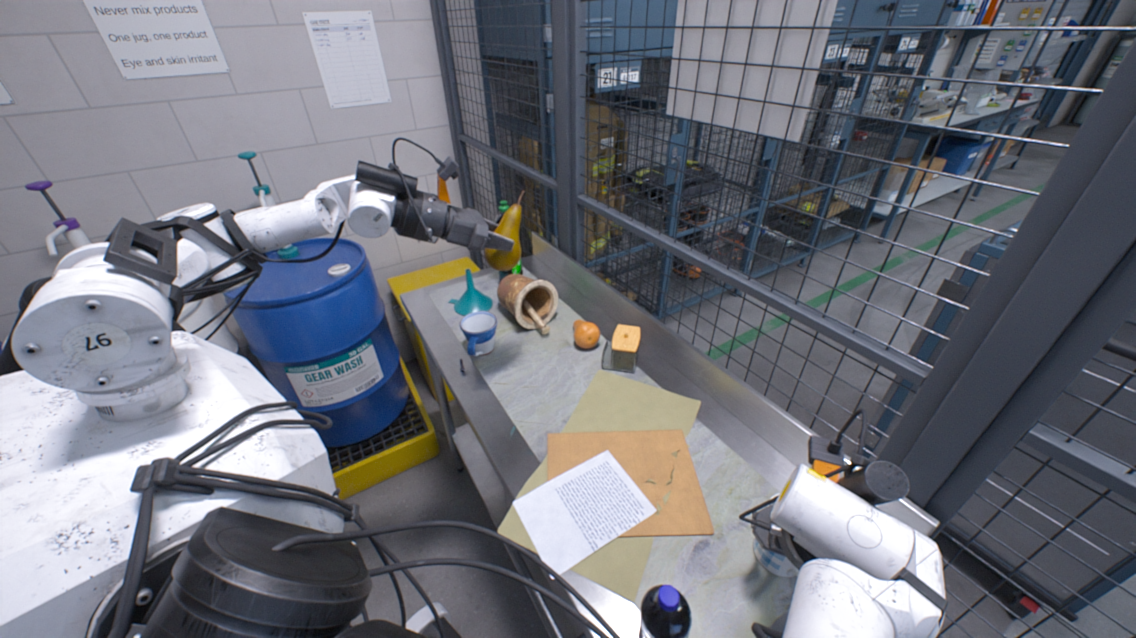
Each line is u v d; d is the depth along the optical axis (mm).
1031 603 1279
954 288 1199
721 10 724
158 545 256
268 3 1483
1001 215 3880
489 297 1333
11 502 249
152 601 246
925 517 639
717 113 793
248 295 1452
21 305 399
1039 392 503
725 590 646
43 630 225
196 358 386
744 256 2770
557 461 836
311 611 202
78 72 1336
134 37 1361
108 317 258
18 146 1344
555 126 1222
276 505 306
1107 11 5528
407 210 734
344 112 1746
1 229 1408
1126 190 398
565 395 987
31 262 1480
